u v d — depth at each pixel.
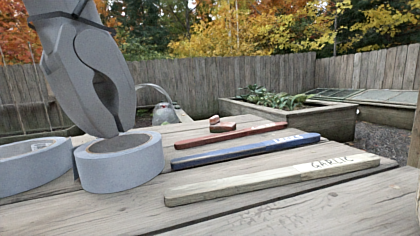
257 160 0.263
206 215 0.166
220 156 0.267
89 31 0.186
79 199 0.200
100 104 0.196
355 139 2.454
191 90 4.180
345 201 0.168
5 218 0.178
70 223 0.165
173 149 0.331
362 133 2.669
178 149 0.326
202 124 0.506
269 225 0.147
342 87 4.308
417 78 3.050
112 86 0.213
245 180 0.193
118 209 0.179
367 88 3.796
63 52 0.169
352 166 0.213
